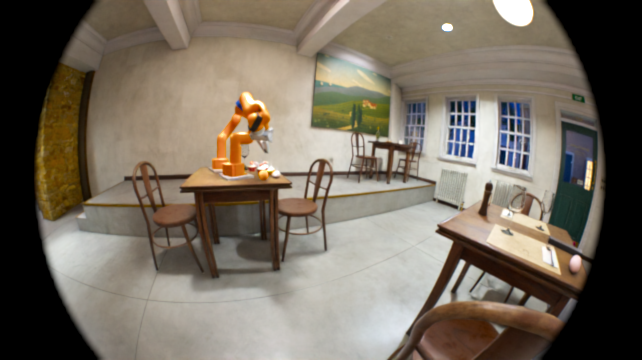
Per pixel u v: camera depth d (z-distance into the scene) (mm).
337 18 1602
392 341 645
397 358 257
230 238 1623
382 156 4098
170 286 790
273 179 1141
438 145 3273
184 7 1065
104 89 1101
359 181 2901
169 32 1220
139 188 1552
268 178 1158
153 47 1461
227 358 465
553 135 904
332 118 3254
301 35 2408
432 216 2538
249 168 1343
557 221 827
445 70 2429
